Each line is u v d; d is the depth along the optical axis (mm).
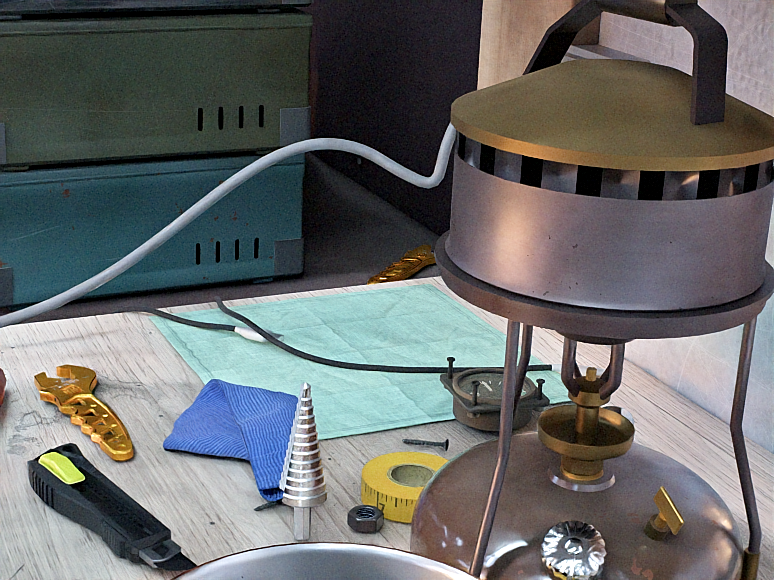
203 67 1261
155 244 1005
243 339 1067
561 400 984
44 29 1189
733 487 873
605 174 590
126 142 1253
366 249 1493
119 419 908
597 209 596
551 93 626
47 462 832
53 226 1258
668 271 605
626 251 601
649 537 672
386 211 1634
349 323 1109
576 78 631
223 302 1149
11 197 1231
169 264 1320
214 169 1306
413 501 804
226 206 1326
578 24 676
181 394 971
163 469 863
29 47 1189
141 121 1253
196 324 1082
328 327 1098
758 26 894
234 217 1333
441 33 1492
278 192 1345
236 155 1315
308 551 594
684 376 1007
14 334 1064
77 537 781
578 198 597
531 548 666
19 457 871
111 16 1223
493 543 674
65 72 1211
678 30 970
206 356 1032
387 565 594
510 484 710
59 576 742
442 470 747
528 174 739
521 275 621
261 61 1282
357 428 926
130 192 1279
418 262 1434
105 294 1300
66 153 1233
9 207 1235
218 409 932
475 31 1422
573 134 597
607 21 1048
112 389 975
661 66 664
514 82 658
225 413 926
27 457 871
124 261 1004
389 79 1624
